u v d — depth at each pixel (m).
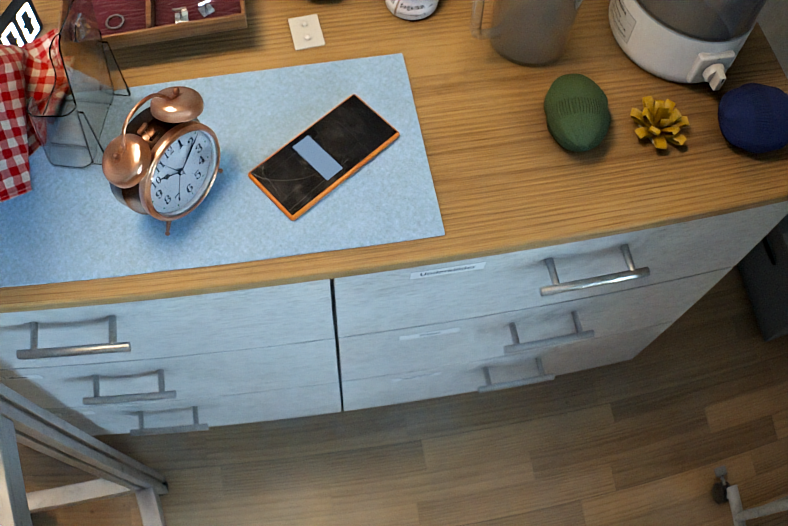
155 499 1.282
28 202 0.799
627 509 1.355
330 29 0.923
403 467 1.434
